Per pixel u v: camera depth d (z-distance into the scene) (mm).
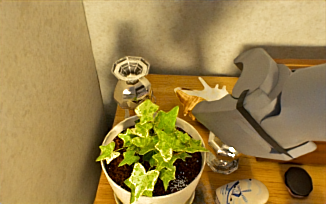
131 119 484
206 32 666
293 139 277
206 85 646
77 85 616
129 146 426
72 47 577
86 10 656
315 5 599
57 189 543
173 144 377
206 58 716
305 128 250
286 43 667
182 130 483
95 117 766
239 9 621
